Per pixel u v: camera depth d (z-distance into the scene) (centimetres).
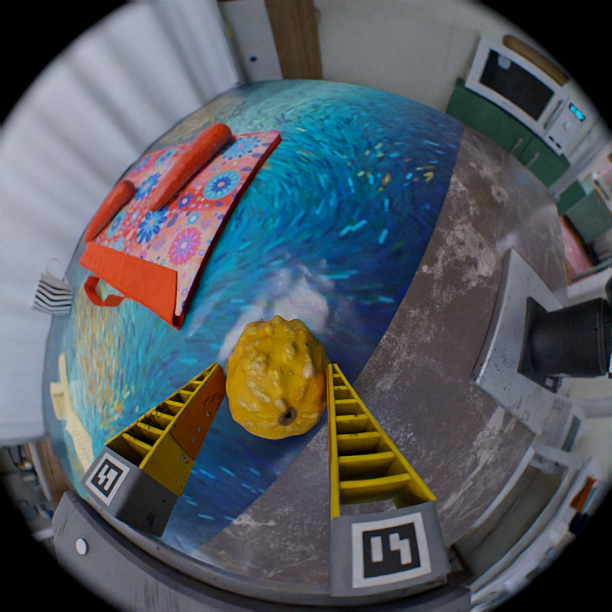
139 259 17.3
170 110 26.4
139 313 17.6
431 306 14.2
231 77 29.5
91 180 21.1
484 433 10.9
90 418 16.0
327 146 19.2
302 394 8.1
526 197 14.7
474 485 9.5
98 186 23.9
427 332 13.8
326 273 15.7
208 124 25.7
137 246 18.1
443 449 11.4
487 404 11.5
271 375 7.8
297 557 9.9
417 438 12.1
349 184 17.4
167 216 18.2
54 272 22.1
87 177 19.7
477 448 10.7
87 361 17.9
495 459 9.8
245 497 12.4
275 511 11.9
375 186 17.0
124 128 20.0
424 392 12.9
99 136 16.0
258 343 8.9
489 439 10.6
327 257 16.0
